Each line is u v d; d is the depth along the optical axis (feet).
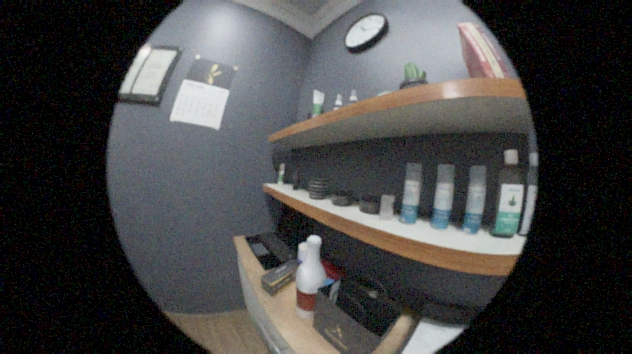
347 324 0.540
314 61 3.023
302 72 3.303
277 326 0.724
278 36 2.683
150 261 0.951
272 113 2.849
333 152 2.202
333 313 0.647
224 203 2.236
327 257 2.036
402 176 1.367
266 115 2.759
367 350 0.359
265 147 2.793
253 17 2.105
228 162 2.289
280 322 0.779
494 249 0.303
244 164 2.505
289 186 2.727
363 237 0.914
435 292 0.813
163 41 0.838
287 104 3.085
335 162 2.147
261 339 1.509
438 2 0.683
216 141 2.114
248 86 2.418
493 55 0.268
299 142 2.421
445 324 0.438
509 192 0.366
